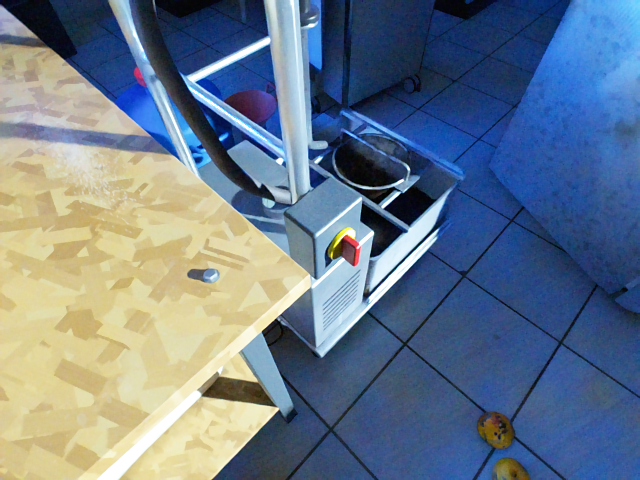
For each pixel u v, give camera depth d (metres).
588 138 0.917
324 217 0.385
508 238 1.167
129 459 0.619
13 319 0.287
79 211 0.351
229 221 0.336
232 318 0.280
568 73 0.914
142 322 0.281
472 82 1.677
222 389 0.727
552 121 0.999
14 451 0.233
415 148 0.923
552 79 0.961
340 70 1.362
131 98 0.978
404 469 0.816
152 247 0.323
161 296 0.294
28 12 1.738
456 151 1.412
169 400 0.248
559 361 0.938
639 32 0.744
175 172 0.377
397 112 1.570
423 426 0.865
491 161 1.276
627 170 0.851
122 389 0.252
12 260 0.321
